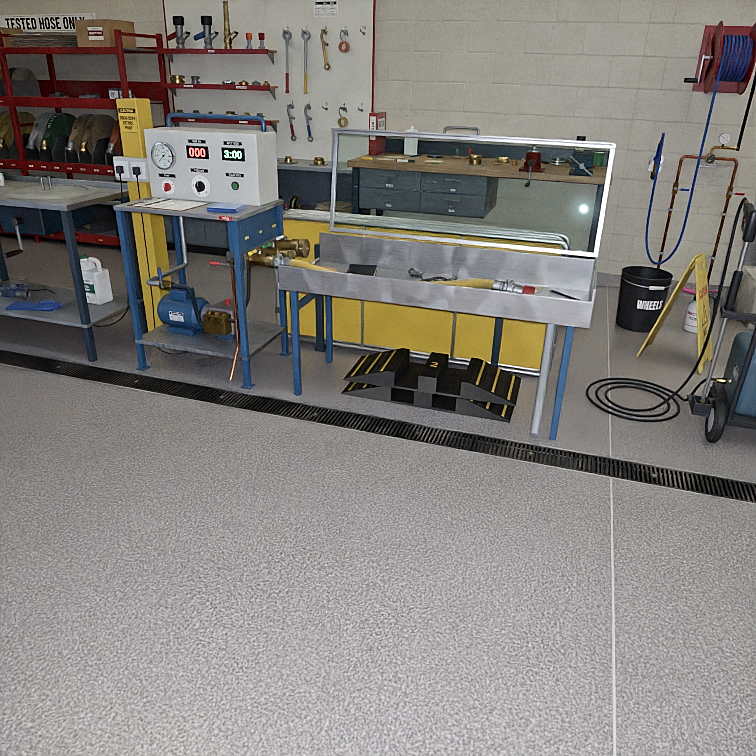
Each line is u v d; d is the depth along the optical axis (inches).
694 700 63.97
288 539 85.19
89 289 141.29
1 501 90.88
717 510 93.01
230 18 195.32
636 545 85.61
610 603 75.94
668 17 161.76
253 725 60.55
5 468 98.43
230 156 117.46
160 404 118.69
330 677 65.71
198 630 70.83
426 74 185.55
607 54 169.40
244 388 125.47
